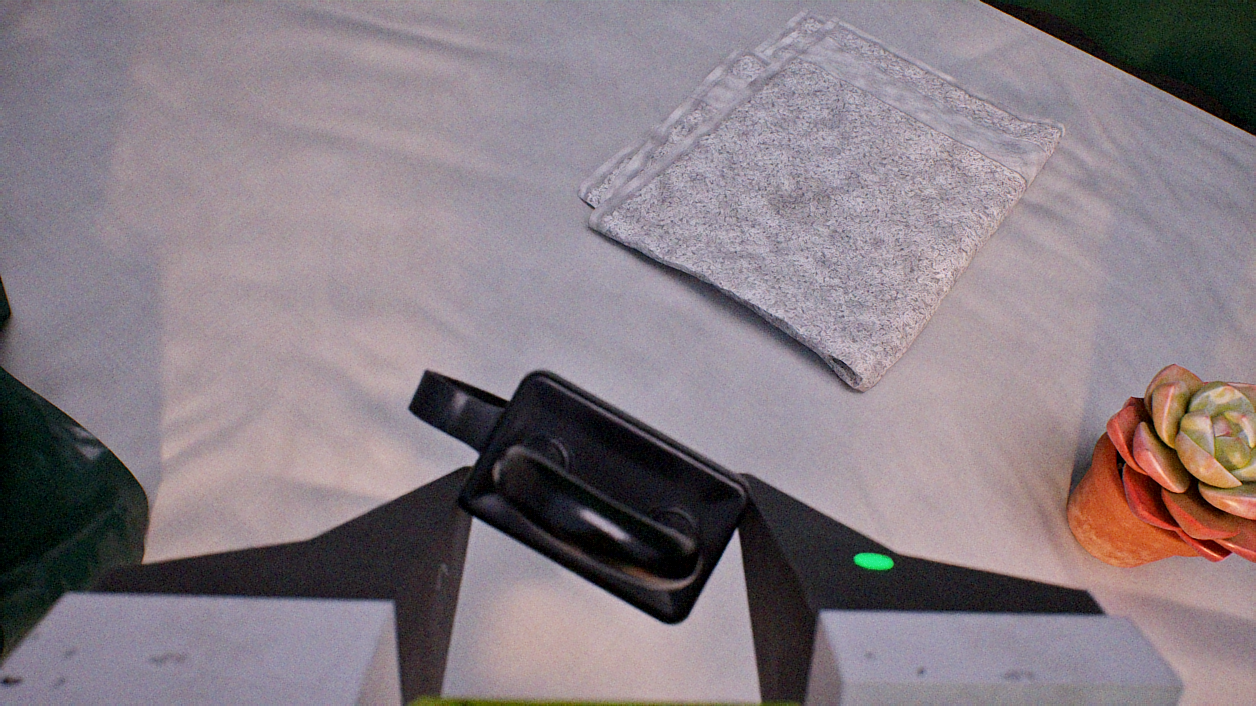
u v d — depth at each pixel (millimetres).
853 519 381
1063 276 472
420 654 113
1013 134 520
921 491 392
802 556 117
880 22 591
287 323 416
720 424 403
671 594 137
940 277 436
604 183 473
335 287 430
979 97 540
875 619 98
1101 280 473
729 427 403
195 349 404
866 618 98
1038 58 582
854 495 388
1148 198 513
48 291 416
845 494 388
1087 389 431
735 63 534
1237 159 540
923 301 430
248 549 112
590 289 442
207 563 107
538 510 106
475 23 556
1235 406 326
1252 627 367
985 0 921
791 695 111
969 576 112
